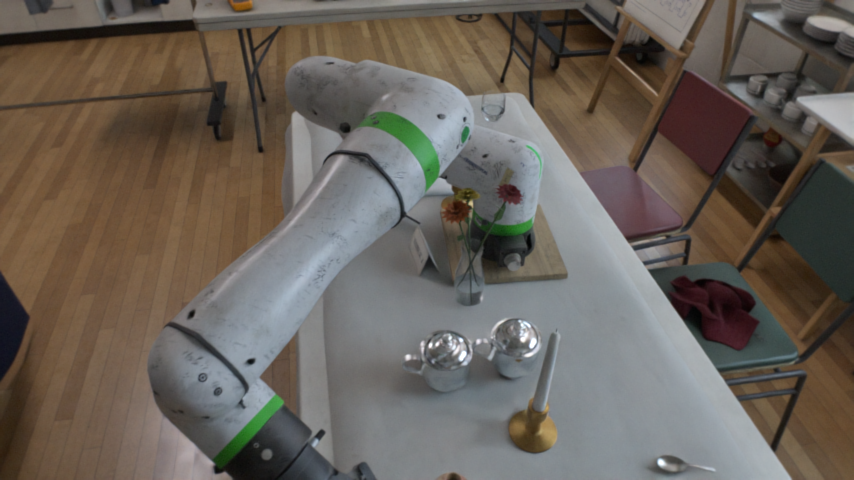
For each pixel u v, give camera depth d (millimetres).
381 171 671
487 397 1001
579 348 1085
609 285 1202
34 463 1671
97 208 2626
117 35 4240
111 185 2767
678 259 2390
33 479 1633
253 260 596
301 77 832
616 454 919
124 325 2088
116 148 3027
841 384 1910
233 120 3263
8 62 3893
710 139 1799
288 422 672
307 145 1639
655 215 1878
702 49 3415
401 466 897
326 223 637
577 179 1519
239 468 642
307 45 4111
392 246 1305
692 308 1561
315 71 826
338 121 807
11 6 3908
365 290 1191
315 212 641
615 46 3132
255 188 2754
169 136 3124
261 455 640
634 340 1091
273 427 655
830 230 1432
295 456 653
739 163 2694
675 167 2928
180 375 518
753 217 2614
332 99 810
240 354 550
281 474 658
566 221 1369
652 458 913
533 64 3098
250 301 566
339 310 1145
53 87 3590
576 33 4338
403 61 3904
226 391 542
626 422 964
